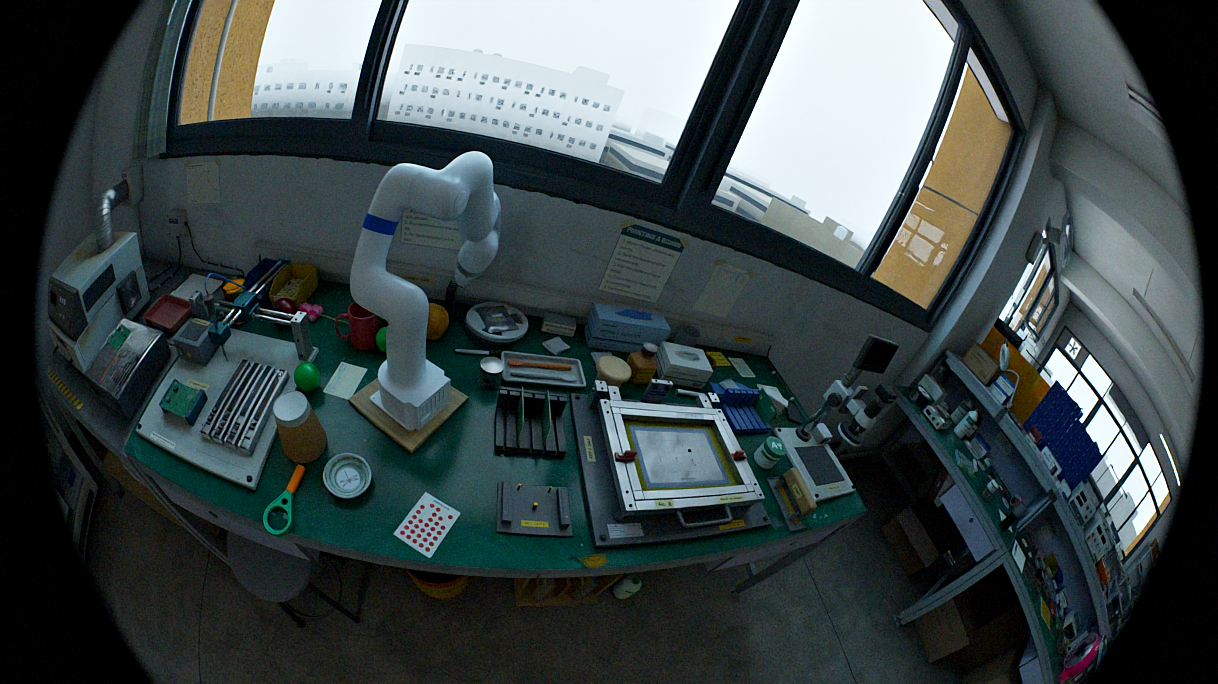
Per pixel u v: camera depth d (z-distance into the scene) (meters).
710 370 1.094
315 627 0.605
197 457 0.325
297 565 0.496
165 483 0.254
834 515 0.838
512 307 1.071
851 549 1.628
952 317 1.630
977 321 1.696
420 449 0.630
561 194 0.941
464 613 0.914
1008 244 1.312
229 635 0.343
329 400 0.612
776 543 0.756
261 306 0.692
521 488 0.647
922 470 2.028
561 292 1.114
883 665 0.956
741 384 1.227
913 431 2.340
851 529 1.765
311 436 0.484
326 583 0.756
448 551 0.494
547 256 1.045
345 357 0.718
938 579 1.478
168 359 0.423
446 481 0.600
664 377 1.080
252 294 0.539
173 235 0.541
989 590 1.100
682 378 1.093
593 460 0.752
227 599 0.445
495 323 0.964
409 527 0.496
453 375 0.820
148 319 0.404
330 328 0.762
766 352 1.497
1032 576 0.627
